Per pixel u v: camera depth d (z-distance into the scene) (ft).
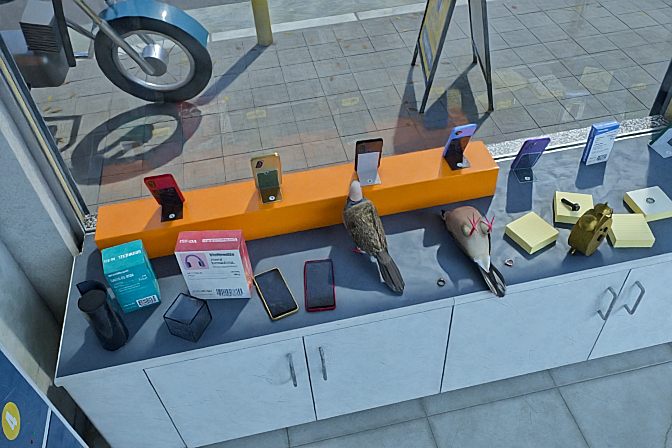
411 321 4.927
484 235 4.986
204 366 4.754
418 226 5.473
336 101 10.372
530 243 5.118
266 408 5.443
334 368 5.198
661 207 5.354
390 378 5.536
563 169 5.949
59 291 5.720
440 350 5.365
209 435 5.577
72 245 5.480
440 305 4.838
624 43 11.298
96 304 4.311
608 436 5.794
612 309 5.499
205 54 9.597
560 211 5.386
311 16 12.882
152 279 4.802
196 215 5.218
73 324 4.864
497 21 12.228
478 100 10.171
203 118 10.209
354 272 5.109
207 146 9.606
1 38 4.743
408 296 4.889
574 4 12.608
